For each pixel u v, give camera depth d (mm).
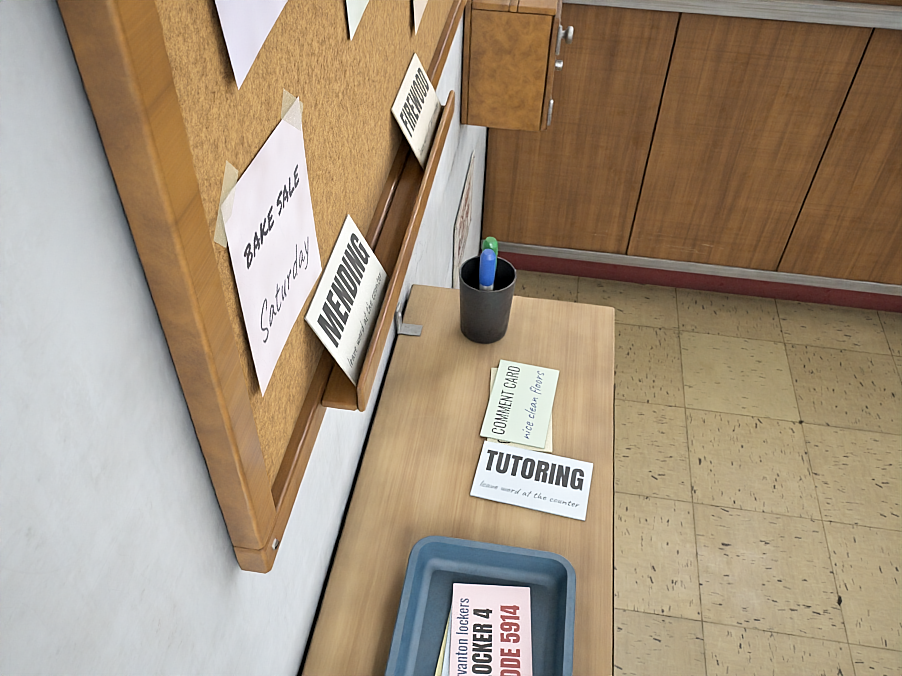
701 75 1974
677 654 1655
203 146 360
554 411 947
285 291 497
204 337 365
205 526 457
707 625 1702
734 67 1947
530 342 1030
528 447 906
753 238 2281
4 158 249
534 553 778
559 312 1072
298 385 564
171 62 320
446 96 1270
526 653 727
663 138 2107
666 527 1873
